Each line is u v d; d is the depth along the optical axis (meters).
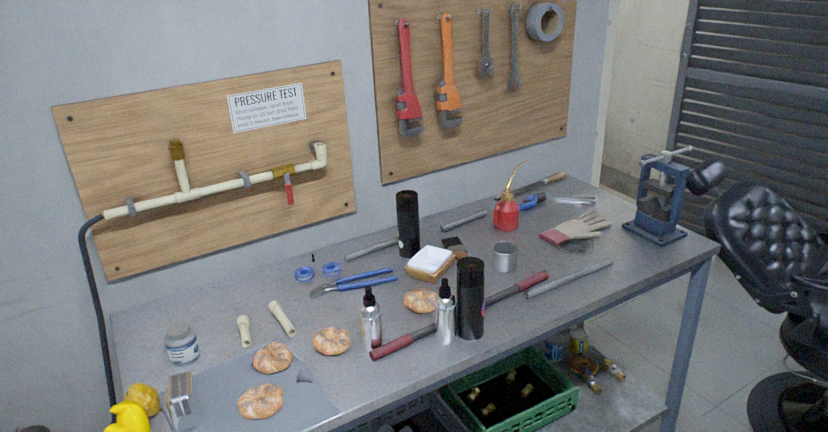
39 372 1.510
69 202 1.396
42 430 1.340
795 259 2.021
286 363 1.307
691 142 3.178
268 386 1.230
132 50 1.344
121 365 1.352
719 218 1.997
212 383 1.286
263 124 1.544
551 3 1.812
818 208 2.798
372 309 1.305
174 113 1.421
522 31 1.867
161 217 1.499
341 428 1.232
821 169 2.733
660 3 3.330
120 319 1.511
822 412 2.081
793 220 2.142
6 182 1.314
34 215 1.368
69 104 1.307
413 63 1.709
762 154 2.906
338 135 1.668
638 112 3.663
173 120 1.426
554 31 1.856
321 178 1.692
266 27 1.477
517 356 2.185
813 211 2.832
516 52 1.830
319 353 1.362
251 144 1.548
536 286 1.568
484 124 1.930
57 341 1.504
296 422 1.177
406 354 1.347
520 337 1.398
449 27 1.675
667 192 1.692
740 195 2.109
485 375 2.141
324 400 1.227
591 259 1.677
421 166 1.863
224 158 1.525
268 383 1.242
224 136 1.504
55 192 1.372
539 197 1.994
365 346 1.350
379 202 1.854
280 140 1.585
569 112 2.133
